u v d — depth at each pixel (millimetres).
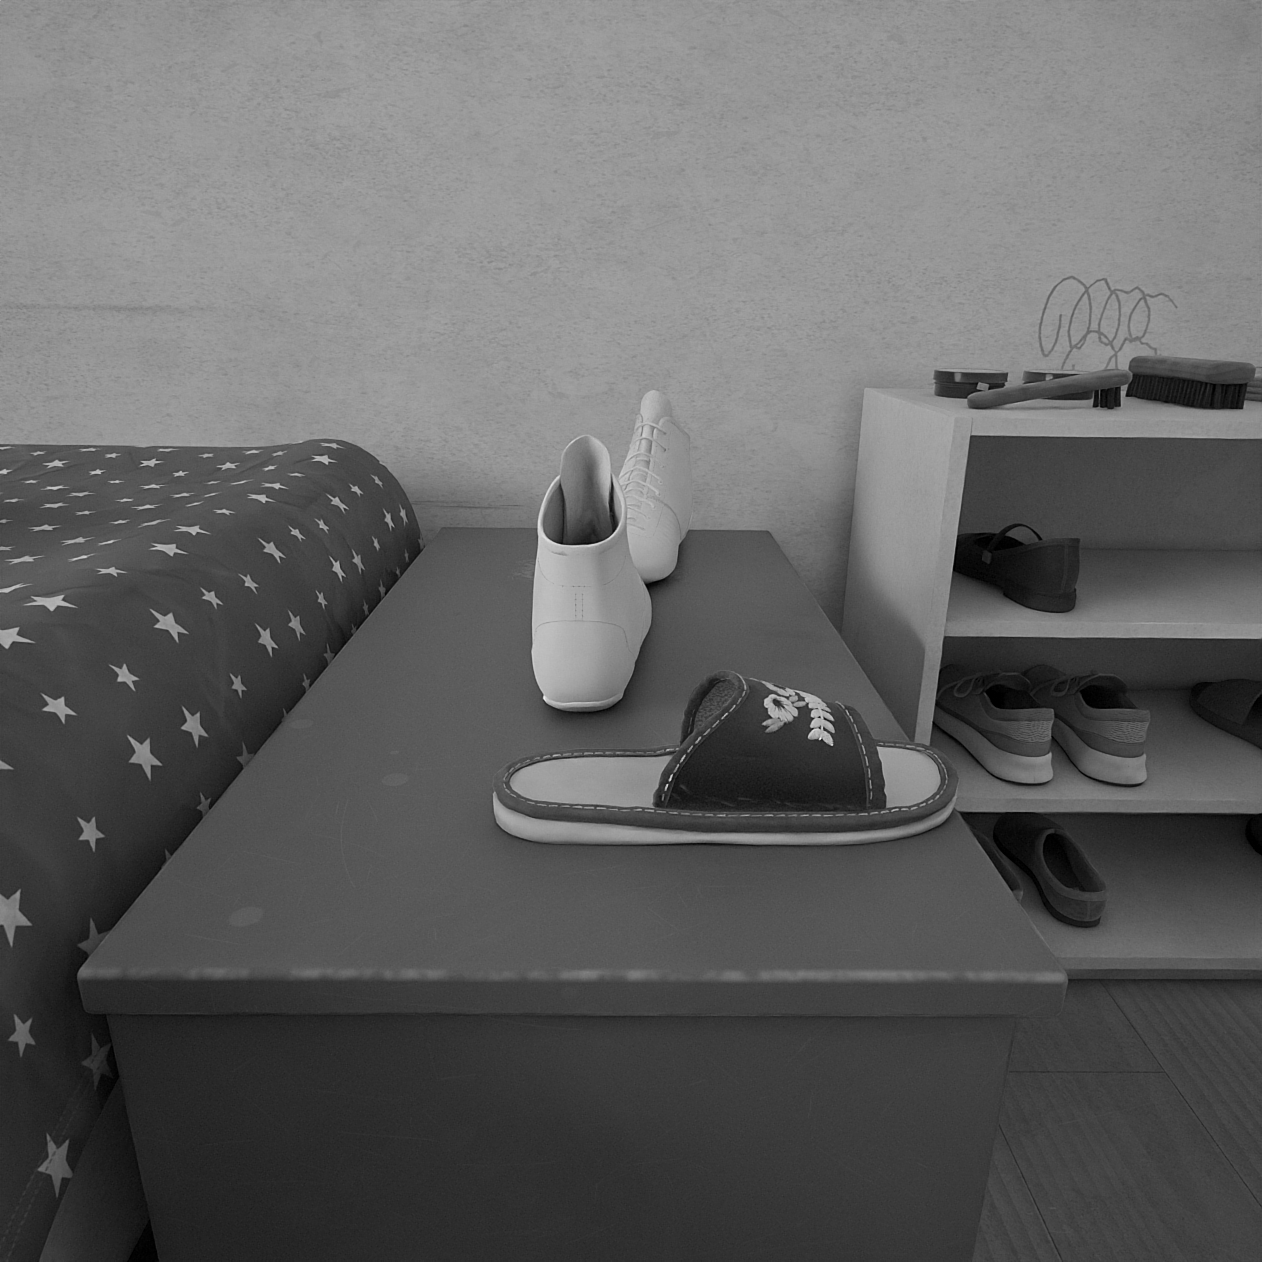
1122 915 1075
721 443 1153
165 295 1089
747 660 688
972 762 1021
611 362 1119
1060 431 819
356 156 1043
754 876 425
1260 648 1213
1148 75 1025
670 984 363
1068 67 1022
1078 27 1009
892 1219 419
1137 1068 917
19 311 1093
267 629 663
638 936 383
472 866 430
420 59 1012
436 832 457
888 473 1013
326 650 751
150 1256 723
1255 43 1016
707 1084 392
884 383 1131
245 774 511
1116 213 1071
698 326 1107
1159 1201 779
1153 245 1083
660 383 1128
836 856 441
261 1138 399
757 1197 414
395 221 1066
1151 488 1142
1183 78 1026
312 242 1072
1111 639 1207
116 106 1024
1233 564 1099
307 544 794
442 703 606
